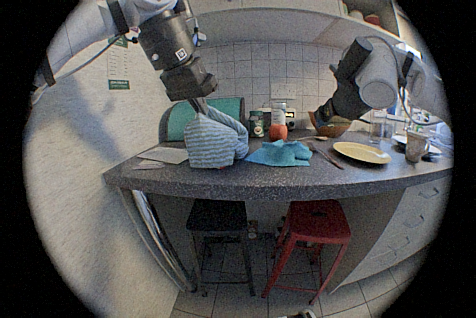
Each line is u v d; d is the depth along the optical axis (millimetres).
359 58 152
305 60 664
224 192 269
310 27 462
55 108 161
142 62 459
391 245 349
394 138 407
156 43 157
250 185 258
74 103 215
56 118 168
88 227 240
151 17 133
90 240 234
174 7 155
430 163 231
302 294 581
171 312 480
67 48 72
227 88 769
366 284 482
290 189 251
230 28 524
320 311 442
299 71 690
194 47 203
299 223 463
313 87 709
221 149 302
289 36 585
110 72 317
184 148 504
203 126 301
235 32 566
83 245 205
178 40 170
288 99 751
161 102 631
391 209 308
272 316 482
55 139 170
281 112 558
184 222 777
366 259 382
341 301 453
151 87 543
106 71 301
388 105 142
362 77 158
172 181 278
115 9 109
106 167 338
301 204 562
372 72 135
